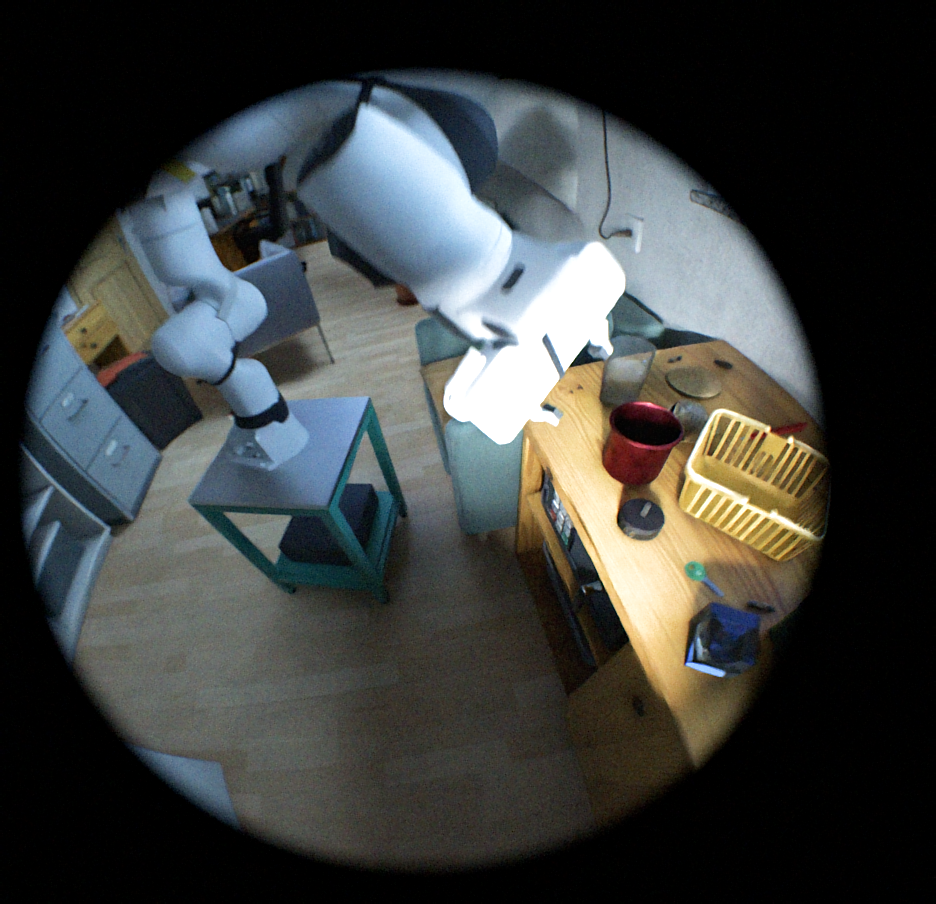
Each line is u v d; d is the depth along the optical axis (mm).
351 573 1096
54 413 1234
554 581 982
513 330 230
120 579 1397
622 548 402
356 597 1199
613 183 826
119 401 1684
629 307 814
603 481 469
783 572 340
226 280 599
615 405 563
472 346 1234
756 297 536
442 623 1096
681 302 739
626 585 372
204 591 1301
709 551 378
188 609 1257
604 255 286
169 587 1335
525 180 1106
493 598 1123
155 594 1322
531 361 323
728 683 286
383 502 1266
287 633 1147
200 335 596
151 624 1232
